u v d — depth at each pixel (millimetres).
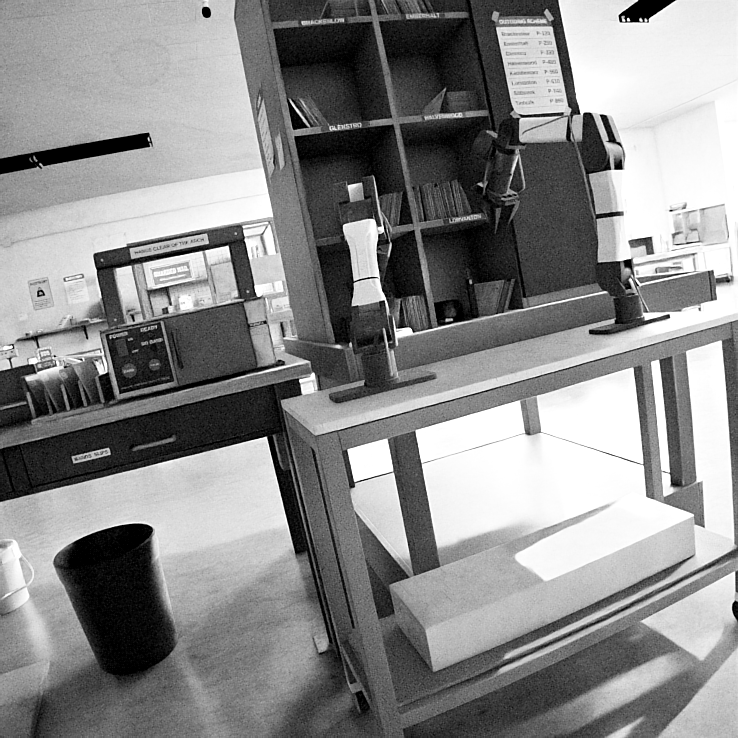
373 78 1625
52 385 1323
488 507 1906
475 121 1689
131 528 1828
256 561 2285
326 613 1523
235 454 4208
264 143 1846
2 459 1248
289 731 1276
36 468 1271
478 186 1469
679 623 1356
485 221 1767
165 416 1344
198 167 7566
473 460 2422
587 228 1745
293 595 1949
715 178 9221
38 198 7095
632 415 3179
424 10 1570
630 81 7103
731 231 9183
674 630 1335
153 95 4851
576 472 2038
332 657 1548
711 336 1135
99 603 1556
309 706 1355
